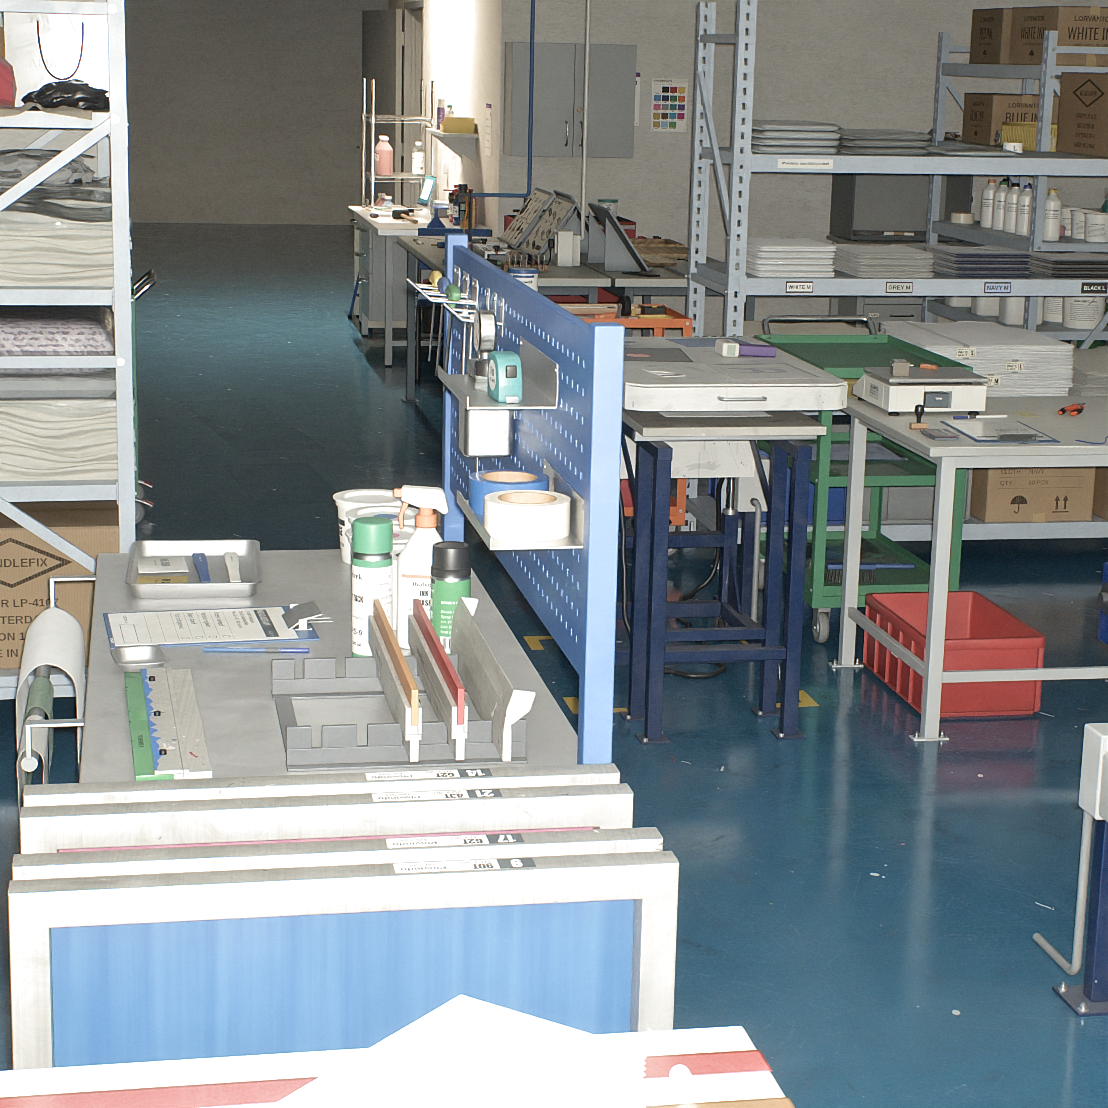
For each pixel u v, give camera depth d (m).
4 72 5.495
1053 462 5.922
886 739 6.027
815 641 7.022
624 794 2.586
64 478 5.701
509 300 3.527
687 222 12.828
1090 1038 4.211
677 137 12.707
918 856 5.147
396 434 10.609
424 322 13.042
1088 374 7.997
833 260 7.865
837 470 7.086
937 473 5.887
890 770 5.764
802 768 5.762
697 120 8.179
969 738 6.055
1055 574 8.028
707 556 8.180
